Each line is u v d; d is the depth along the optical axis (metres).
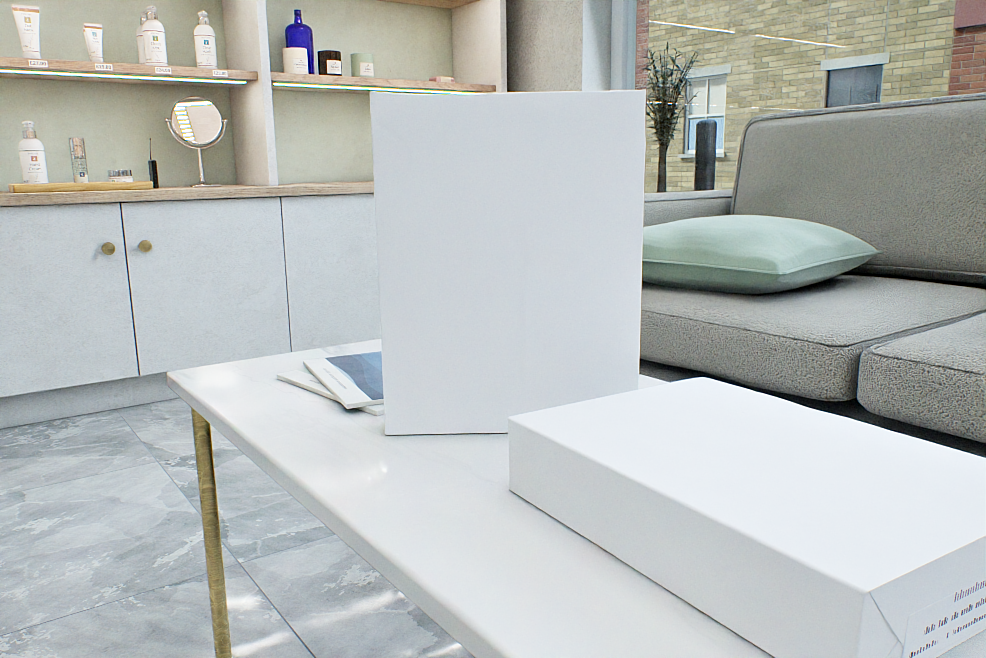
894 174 1.568
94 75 2.113
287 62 2.496
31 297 2.017
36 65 2.010
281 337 2.429
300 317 2.456
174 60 2.463
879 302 1.323
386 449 0.702
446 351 0.718
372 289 2.588
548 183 0.687
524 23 2.861
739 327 1.235
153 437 1.994
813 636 0.375
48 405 2.138
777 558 0.388
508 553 0.510
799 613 0.380
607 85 2.722
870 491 0.453
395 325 0.712
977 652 0.400
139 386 2.268
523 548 0.516
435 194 0.688
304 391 0.889
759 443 0.533
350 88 2.645
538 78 2.837
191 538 1.443
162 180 2.498
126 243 2.128
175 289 2.222
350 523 0.559
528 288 0.707
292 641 1.123
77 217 2.049
